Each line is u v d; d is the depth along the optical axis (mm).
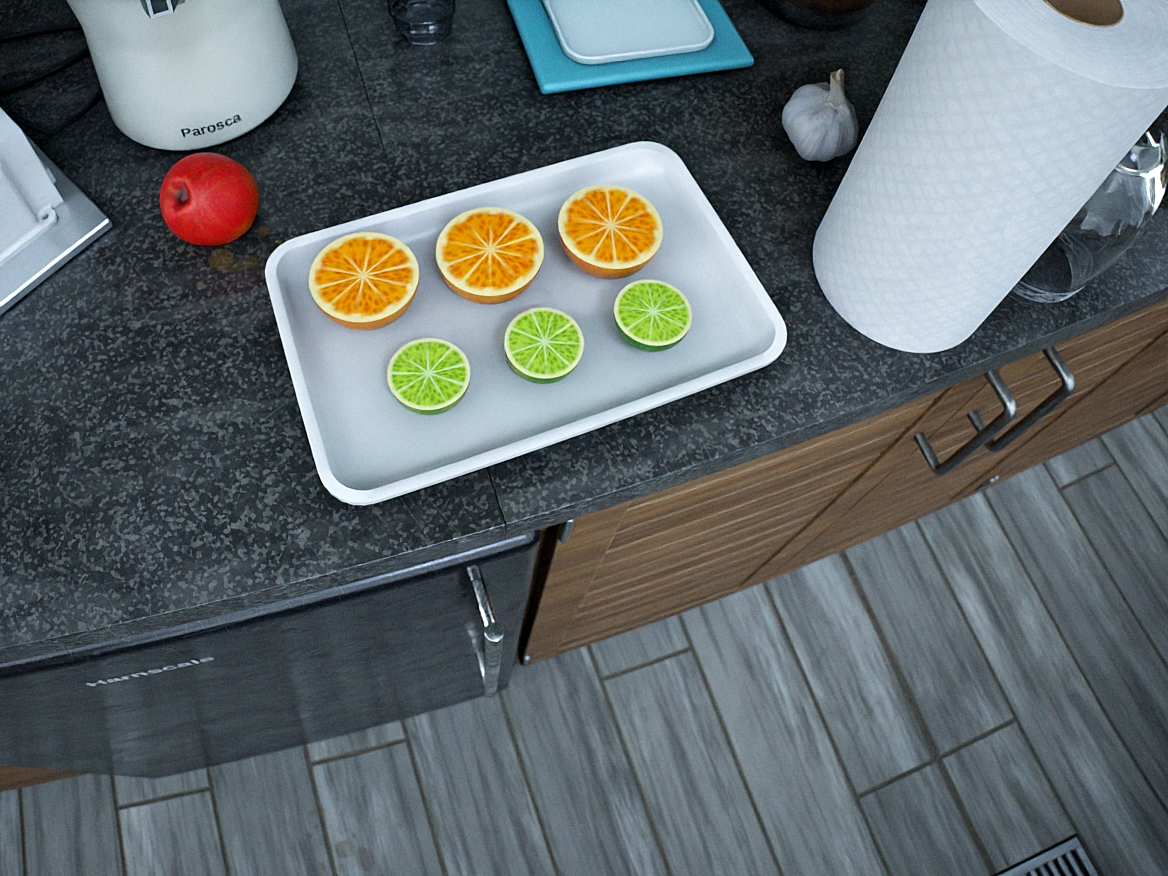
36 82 642
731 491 639
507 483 453
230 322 512
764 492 682
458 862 1047
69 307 519
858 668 1183
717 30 638
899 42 658
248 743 939
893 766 1096
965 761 1092
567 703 1174
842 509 873
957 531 1300
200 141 571
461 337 500
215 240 516
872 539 1300
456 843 1062
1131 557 1253
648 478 453
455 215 543
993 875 1008
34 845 1043
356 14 676
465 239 504
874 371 487
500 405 475
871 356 492
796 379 485
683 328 473
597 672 1201
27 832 1052
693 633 1228
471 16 672
